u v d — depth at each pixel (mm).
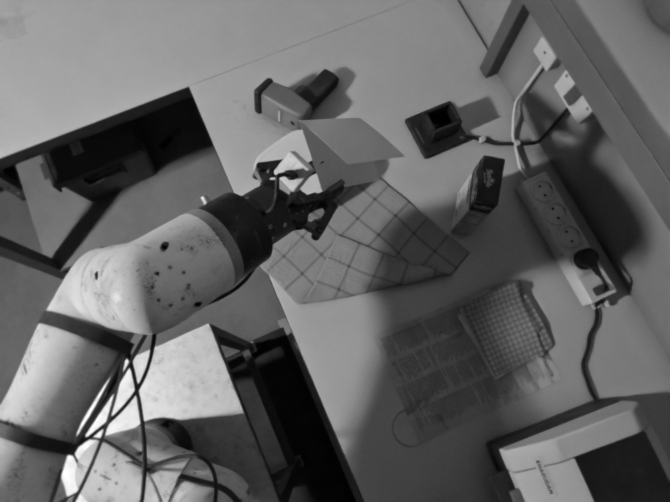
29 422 534
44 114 1065
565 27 480
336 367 933
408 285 972
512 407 915
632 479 735
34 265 1593
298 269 979
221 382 1107
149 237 525
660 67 476
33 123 1059
